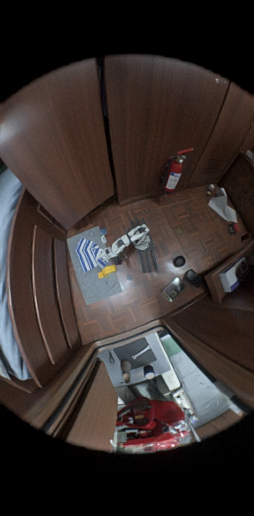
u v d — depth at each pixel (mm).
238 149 545
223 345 233
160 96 202
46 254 587
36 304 411
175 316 697
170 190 834
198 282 785
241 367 108
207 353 236
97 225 963
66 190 533
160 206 1018
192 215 1003
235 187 892
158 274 867
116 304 810
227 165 798
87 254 890
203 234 956
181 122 367
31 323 346
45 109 113
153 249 888
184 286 804
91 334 745
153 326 756
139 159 605
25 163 250
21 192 399
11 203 352
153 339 907
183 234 951
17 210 369
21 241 405
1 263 289
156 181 861
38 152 259
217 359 187
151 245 895
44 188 418
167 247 921
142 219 957
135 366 824
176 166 620
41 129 183
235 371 106
